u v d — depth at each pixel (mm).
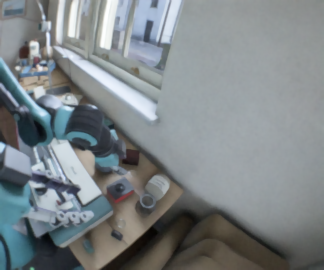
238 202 466
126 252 824
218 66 368
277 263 305
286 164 316
